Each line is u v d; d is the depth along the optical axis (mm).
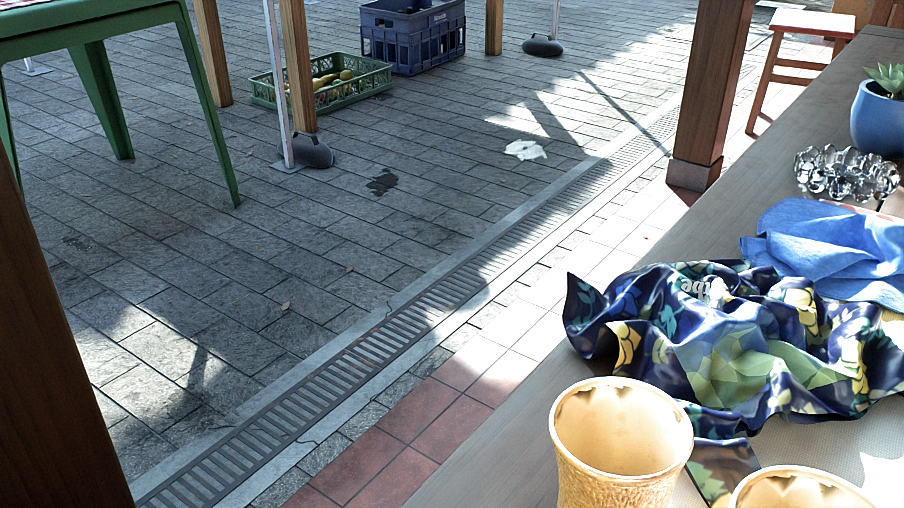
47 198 2497
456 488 485
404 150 2839
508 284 2028
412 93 3412
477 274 2070
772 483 373
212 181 2607
